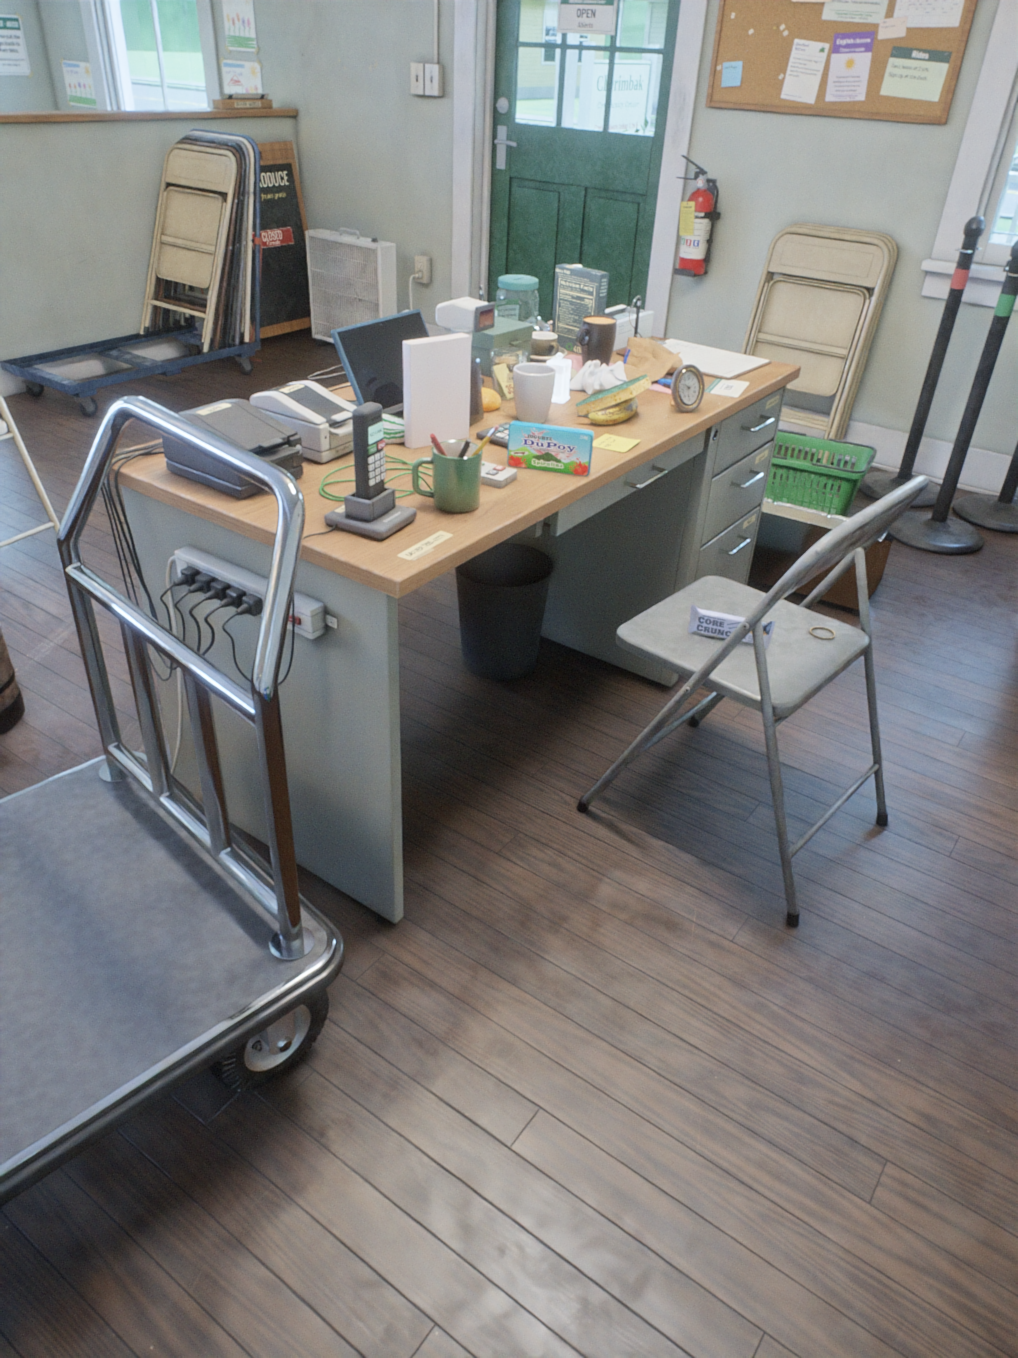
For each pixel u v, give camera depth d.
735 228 3.933
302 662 1.626
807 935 1.850
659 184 4.138
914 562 3.246
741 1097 1.558
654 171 4.128
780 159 3.730
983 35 3.221
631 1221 1.387
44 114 3.986
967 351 3.629
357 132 4.801
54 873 1.503
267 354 5.004
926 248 3.568
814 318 3.780
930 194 3.491
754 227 3.888
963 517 3.557
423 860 1.974
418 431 1.807
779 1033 1.662
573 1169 1.447
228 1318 1.264
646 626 1.942
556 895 1.908
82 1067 1.228
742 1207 1.411
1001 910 1.927
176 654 1.295
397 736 1.586
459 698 2.466
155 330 4.653
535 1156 1.461
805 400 4.055
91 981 1.338
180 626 1.806
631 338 2.305
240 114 4.697
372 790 1.663
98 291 4.451
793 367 2.397
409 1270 1.321
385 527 1.475
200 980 1.346
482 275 4.797
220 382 4.576
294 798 1.825
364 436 1.430
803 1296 1.315
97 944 1.391
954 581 3.139
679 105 3.844
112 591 1.419
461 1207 1.394
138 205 4.465
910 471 3.700
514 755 2.278
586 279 2.324
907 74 3.374
